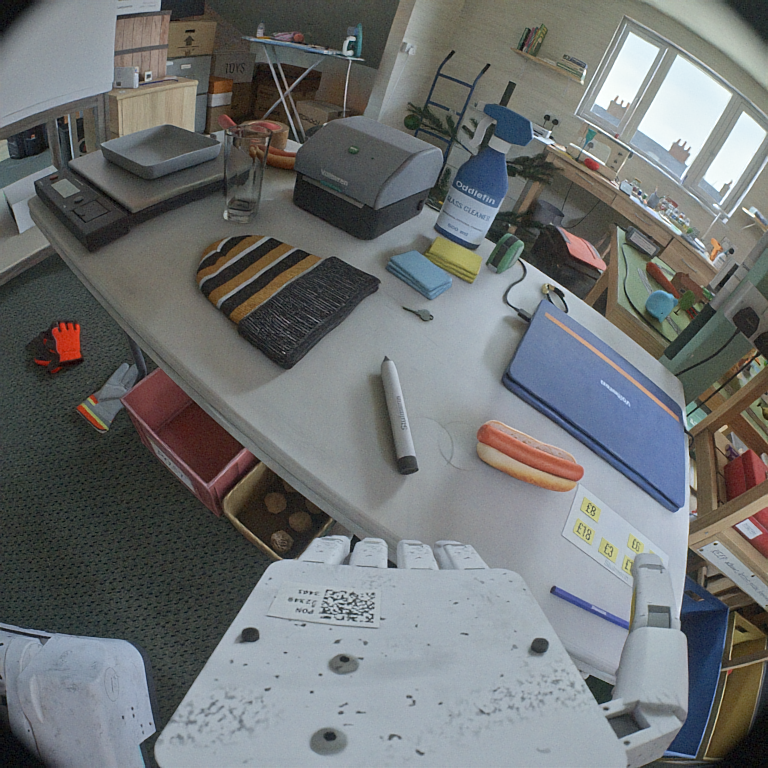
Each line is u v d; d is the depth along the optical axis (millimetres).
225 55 2285
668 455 434
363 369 406
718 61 1243
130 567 759
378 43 2579
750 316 453
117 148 496
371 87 3342
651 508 394
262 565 882
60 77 647
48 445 854
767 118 1265
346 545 177
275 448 324
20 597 573
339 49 3005
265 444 325
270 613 79
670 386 591
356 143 503
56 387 968
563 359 486
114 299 369
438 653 68
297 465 320
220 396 338
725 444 617
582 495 379
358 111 3592
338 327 434
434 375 429
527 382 434
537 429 422
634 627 78
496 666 62
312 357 397
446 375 434
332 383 383
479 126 508
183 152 534
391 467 343
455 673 61
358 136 507
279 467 337
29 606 572
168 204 474
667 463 423
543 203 2626
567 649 268
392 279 521
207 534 886
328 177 514
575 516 359
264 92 2758
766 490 373
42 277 1205
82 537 751
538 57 2040
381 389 396
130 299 374
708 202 2003
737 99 1364
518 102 2370
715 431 620
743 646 807
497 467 357
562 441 422
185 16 1622
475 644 70
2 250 941
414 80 2366
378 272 522
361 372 402
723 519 442
